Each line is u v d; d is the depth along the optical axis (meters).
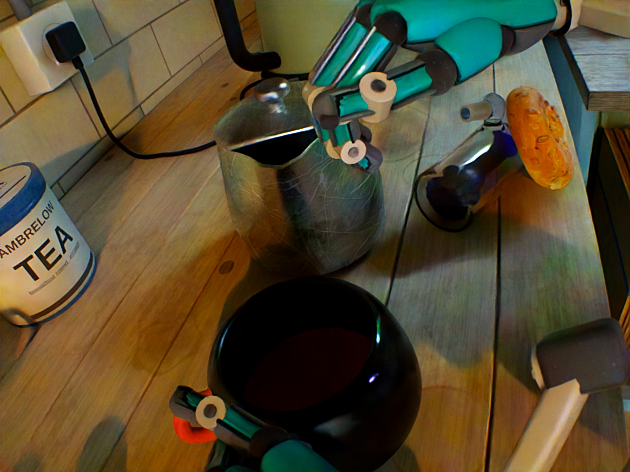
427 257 0.330
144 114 0.695
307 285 0.252
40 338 0.360
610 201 0.930
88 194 0.539
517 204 0.349
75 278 0.382
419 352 0.272
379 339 0.211
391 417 0.204
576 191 0.343
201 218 0.436
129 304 0.367
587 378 0.086
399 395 0.208
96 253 0.438
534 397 0.231
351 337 0.279
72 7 0.543
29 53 0.450
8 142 0.477
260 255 0.338
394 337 0.218
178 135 0.600
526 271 0.297
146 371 0.309
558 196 0.344
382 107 0.131
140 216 0.467
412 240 0.347
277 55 0.571
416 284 0.313
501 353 0.257
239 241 0.395
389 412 0.203
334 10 0.530
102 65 0.604
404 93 0.133
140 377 0.306
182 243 0.413
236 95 0.659
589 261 0.289
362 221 0.321
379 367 0.202
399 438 0.212
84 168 0.589
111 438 0.272
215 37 0.865
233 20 0.509
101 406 0.293
